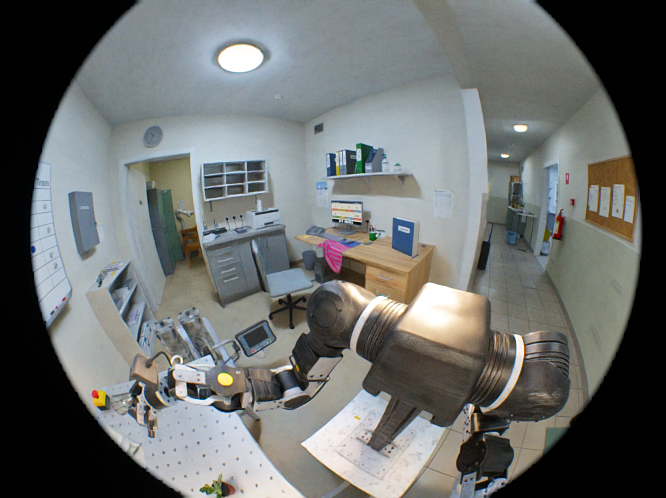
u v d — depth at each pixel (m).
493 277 2.123
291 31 0.715
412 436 0.344
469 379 0.091
